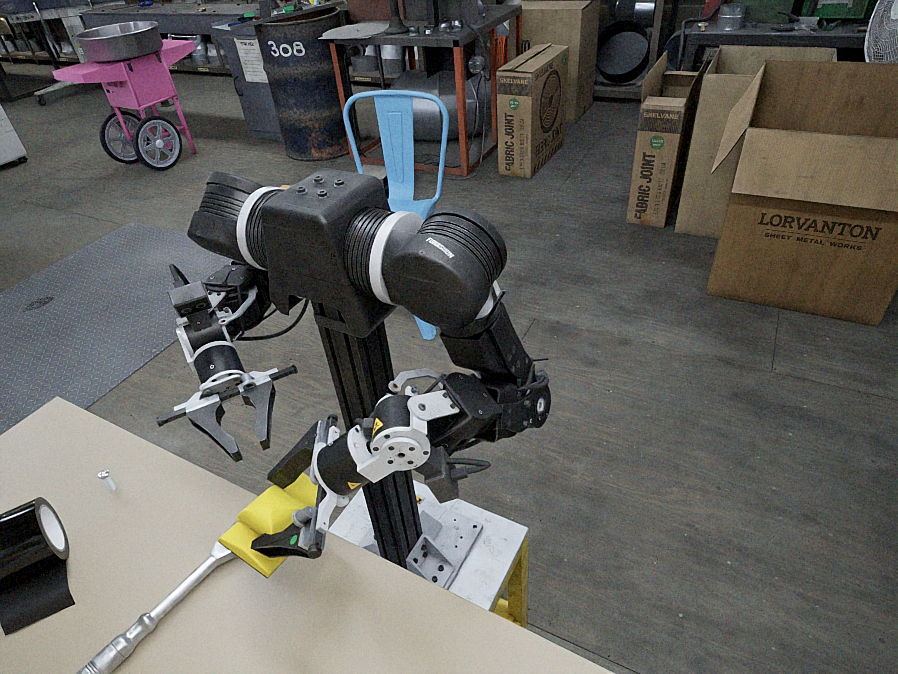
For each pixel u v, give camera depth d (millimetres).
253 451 1993
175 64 6466
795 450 1817
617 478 1787
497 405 643
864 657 1344
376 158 4037
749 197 2174
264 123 4431
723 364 2146
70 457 942
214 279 833
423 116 3939
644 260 2742
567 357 2245
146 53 3801
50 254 3281
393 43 3373
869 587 1468
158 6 4623
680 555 1575
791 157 2021
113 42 3666
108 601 740
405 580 730
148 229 3426
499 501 1756
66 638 707
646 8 4380
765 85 2327
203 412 714
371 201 639
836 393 1989
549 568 1575
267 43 3662
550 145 3724
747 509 1668
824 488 1702
